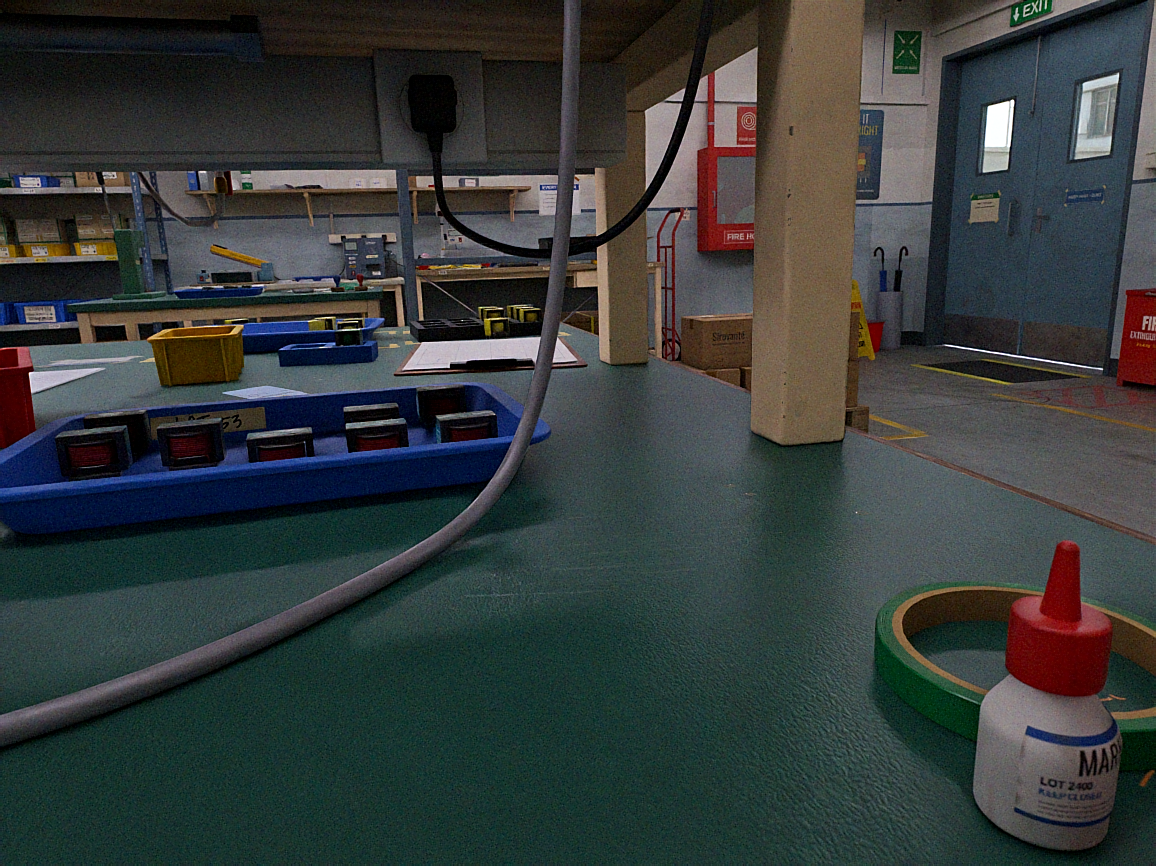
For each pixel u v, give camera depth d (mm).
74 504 396
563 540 371
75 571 353
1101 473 2941
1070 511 388
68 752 221
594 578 327
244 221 5317
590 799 195
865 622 281
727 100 5902
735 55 636
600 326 954
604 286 921
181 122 579
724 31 564
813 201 494
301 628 287
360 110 607
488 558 352
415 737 223
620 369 899
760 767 205
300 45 726
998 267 5948
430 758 213
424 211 5585
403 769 209
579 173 3510
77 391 869
